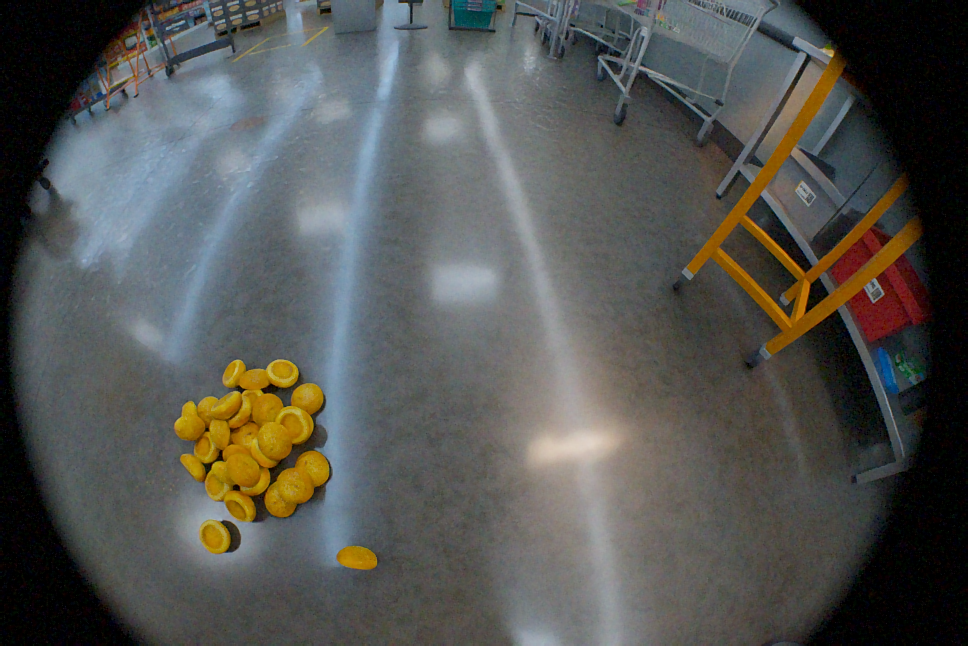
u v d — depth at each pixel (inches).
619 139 57.16
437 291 33.58
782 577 19.42
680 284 35.41
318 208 38.92
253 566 18.94
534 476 25.20
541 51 92.47
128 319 28.23
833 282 29.94
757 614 17.73
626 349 32.01
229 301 30.89
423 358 29.73
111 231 35.62
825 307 21.39
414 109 55.45
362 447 25.22
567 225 40.68
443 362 29.70
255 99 59.82
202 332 28.70
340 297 32.28
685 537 22.61
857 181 32.09
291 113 54.28
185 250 34.16
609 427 27.72
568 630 18.70
